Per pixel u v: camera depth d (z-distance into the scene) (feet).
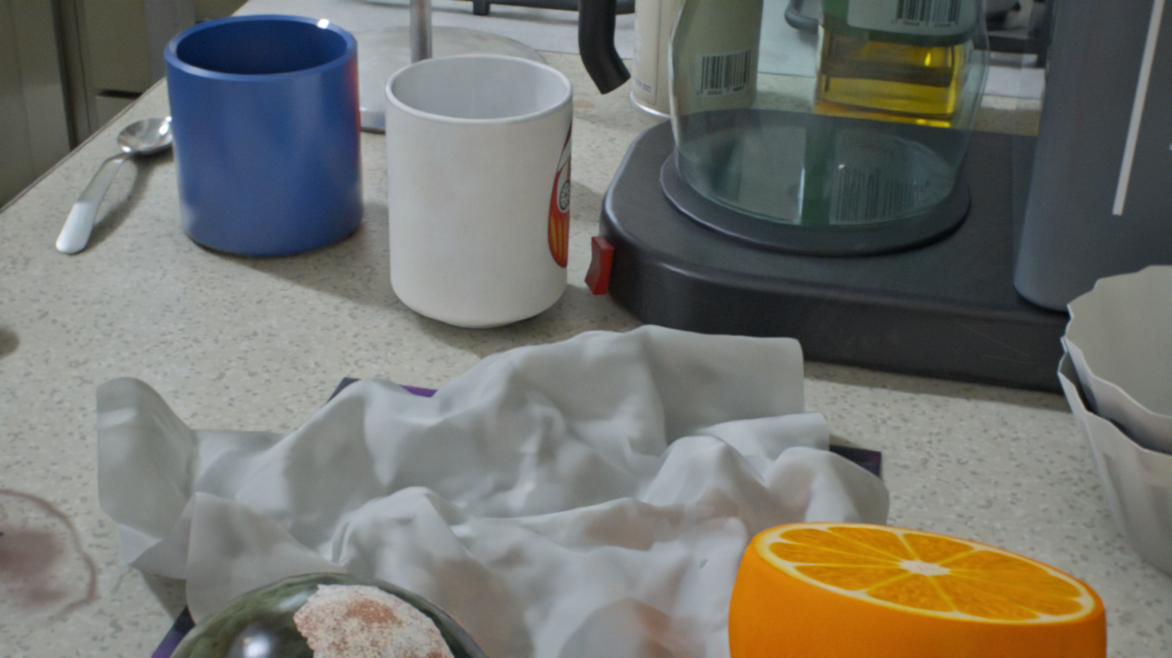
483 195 2.176
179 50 2.486
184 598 1.802
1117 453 1.797
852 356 2.236
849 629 1.375
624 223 2.354
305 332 2.309
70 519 1.921
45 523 1.914
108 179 2.620
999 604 1.420
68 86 7.842
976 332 2.179
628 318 2.363
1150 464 1.743
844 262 2.264
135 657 1.717
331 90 2.414
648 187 2.462
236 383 2.188
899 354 2.219
